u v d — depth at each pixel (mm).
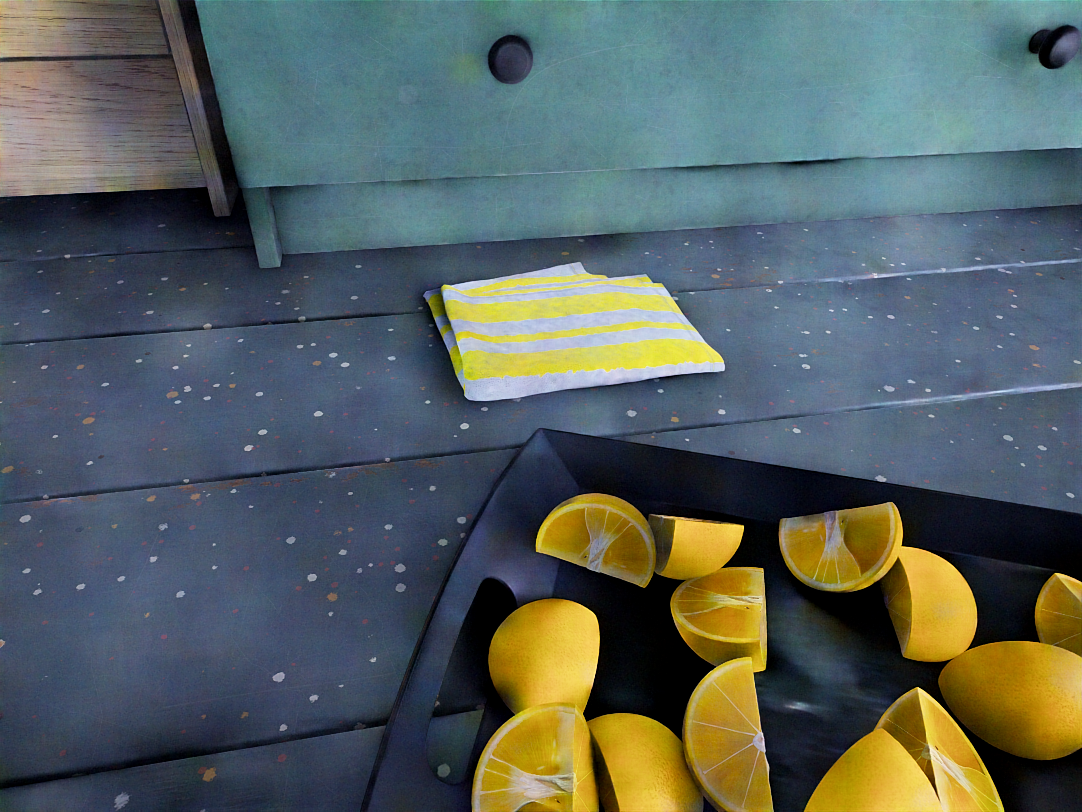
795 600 381
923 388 540
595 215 718
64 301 611
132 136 685
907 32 620
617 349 541
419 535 417
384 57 557
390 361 552
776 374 550
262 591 384
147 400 509
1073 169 791
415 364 550
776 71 619
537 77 586
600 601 378
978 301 645
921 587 353
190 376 532
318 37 540
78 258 670
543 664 314
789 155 669
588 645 322
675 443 484
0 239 697
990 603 383
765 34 599
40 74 641
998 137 698
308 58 547
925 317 621
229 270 659
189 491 440
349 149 593
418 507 434
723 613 337
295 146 584
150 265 663
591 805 283
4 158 676
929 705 304
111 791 303
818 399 526
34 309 600
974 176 773
